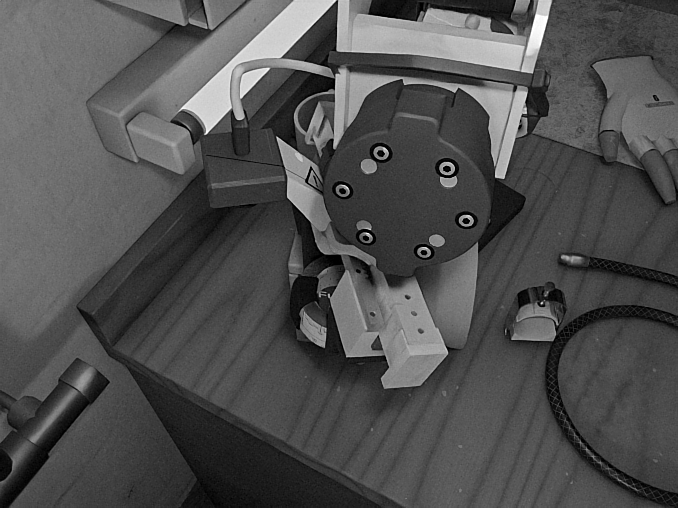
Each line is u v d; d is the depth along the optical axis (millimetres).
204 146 288
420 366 296
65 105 448
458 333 503
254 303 612
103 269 559
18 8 385
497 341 583
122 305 571
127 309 580
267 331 593
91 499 698
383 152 211
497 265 636
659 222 669
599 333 587
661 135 712
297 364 571
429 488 503
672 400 546
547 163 724
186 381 562
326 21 766
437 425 535
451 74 207
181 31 513
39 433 440
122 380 661
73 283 530
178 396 637
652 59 804
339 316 334
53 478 615
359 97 244
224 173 278
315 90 764
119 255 573
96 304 542
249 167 282
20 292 479
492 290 618
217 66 535
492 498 498
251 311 606
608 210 680
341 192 228
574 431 519
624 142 741
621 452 519
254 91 676
